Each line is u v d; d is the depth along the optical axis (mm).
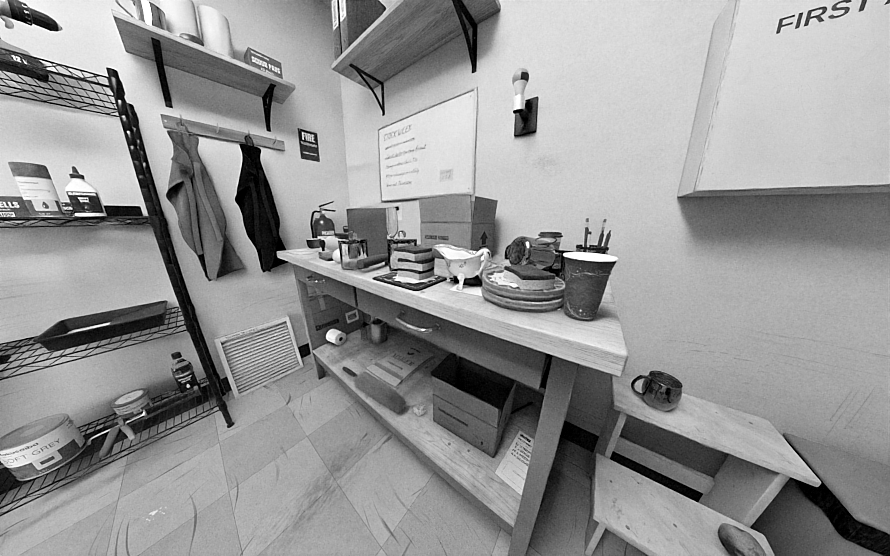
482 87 867
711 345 599
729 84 402
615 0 566
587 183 721
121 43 731
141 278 881
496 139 882
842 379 452
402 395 947
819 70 331
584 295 316
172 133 846
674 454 705
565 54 671
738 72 390
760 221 495
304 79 1273
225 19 858
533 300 366
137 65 773
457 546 611
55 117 652
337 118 1486
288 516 668
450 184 1060
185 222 929
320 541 613
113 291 820
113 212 718
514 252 520
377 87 1241
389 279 560
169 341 980
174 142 861
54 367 719
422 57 1002
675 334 650
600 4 588
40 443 596
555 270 504
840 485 381
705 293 588
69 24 636
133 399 835
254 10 1021
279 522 651
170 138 835
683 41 508
